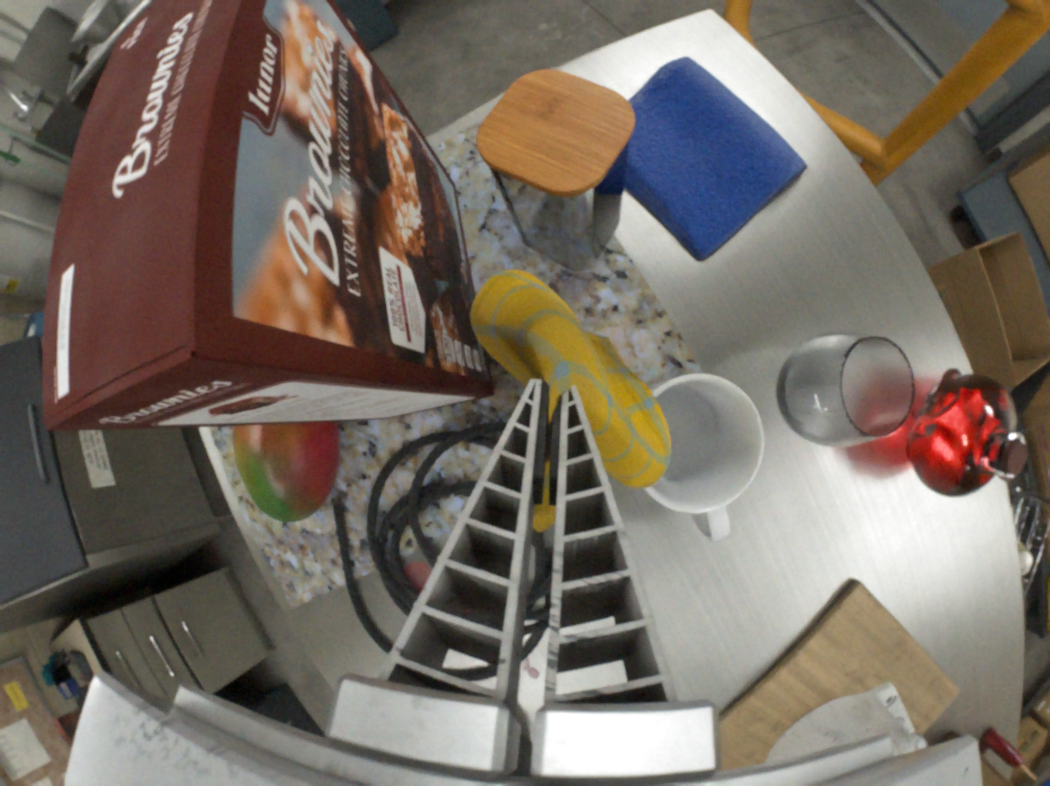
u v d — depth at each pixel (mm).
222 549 1400
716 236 327
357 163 164
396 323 181
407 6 1419
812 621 302
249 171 92
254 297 92
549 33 1314
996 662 248
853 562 299
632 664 69
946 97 484
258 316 93
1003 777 126
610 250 342
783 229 323
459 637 68
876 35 1115
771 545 313
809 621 302
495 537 77
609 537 77
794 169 305
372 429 363
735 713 296
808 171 321
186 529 1093
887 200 1113
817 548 306
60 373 81
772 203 326
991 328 734
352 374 136
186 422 141
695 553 322
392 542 347
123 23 554
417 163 256
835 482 307
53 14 471
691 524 324
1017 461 169
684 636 319
